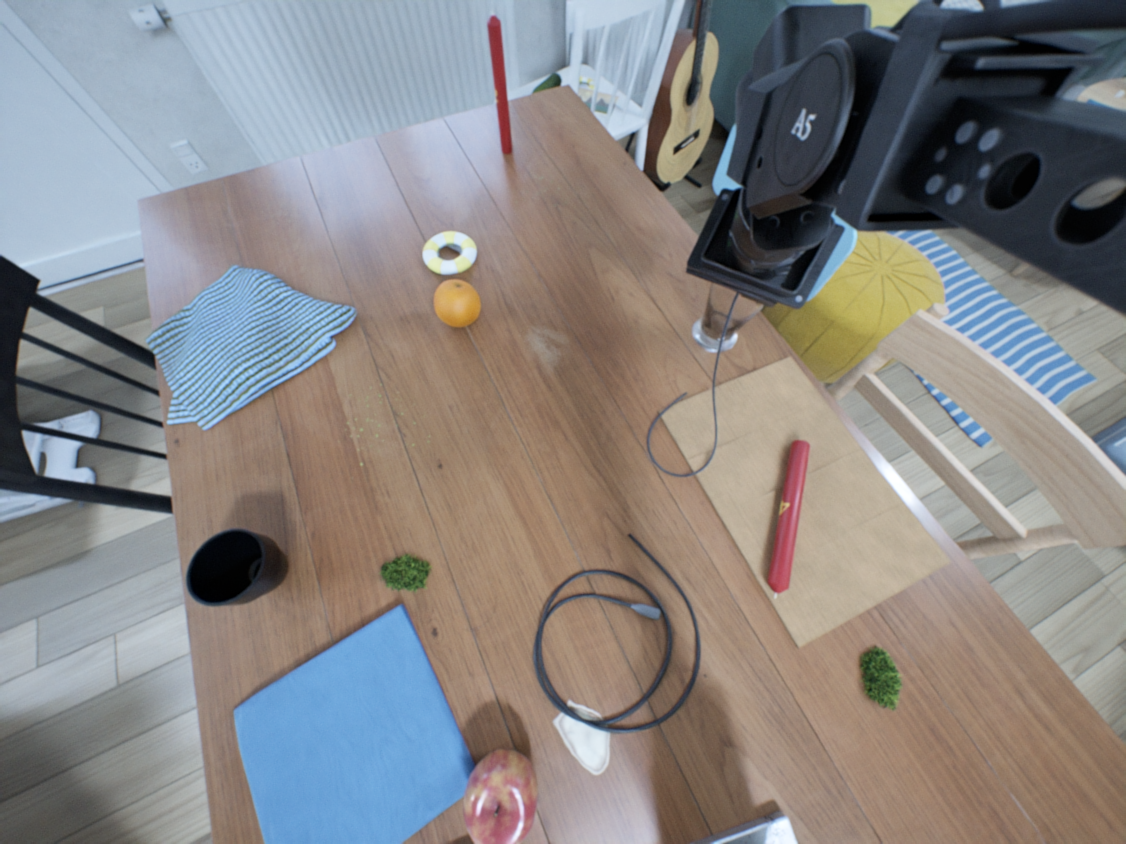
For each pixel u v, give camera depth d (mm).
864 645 479
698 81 1508
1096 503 524
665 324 660
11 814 976
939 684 464
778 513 536
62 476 1291
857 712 453
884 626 487
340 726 438
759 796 422
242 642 472
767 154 217
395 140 835
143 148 1383
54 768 1012
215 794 417
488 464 562
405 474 554
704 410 594
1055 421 536
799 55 225
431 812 410
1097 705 1093
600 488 550
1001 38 144
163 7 1159
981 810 420
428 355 630
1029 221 125
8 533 1234
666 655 470
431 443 573
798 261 343
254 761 422
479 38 1448
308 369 618
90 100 1245
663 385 615
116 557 1210
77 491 588
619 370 624
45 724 1047
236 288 658
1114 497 507
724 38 1645
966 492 658
